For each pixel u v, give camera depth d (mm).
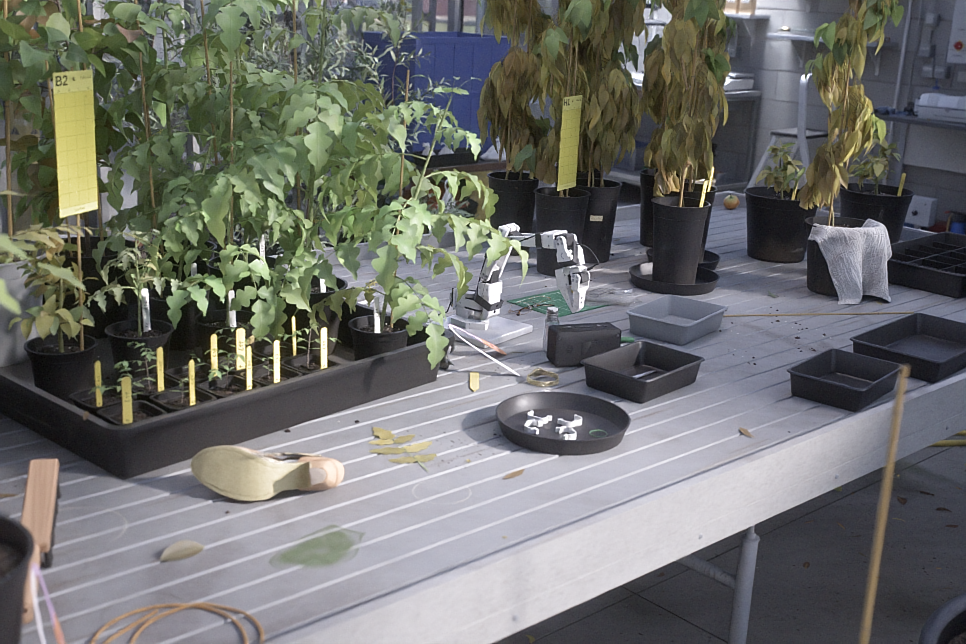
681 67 3134
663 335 2774
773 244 3599
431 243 3571
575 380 2489
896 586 3262
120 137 2793
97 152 2766
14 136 6329
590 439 2085
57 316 2115
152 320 2358
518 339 2747
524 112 3508
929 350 2799
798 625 3040
